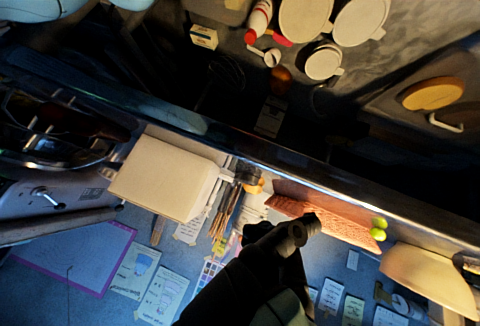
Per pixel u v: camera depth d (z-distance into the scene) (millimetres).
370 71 572
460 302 298
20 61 188
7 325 756
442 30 405
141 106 183
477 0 342
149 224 909
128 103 183
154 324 791
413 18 405
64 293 801
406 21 415
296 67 676
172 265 863
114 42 528
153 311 804
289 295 69
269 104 902
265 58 657
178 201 295
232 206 705
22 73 199
